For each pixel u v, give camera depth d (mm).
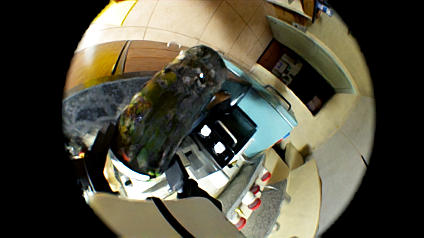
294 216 344
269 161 1054
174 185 80
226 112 619
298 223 226
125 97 137
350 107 657
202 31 776
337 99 953
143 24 350
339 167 487
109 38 193
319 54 721
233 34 1037
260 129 755
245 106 799
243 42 1283
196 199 55
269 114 680
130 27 284
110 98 106
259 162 598
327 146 1140
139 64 204
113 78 96
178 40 712
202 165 407
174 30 593
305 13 319
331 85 989
